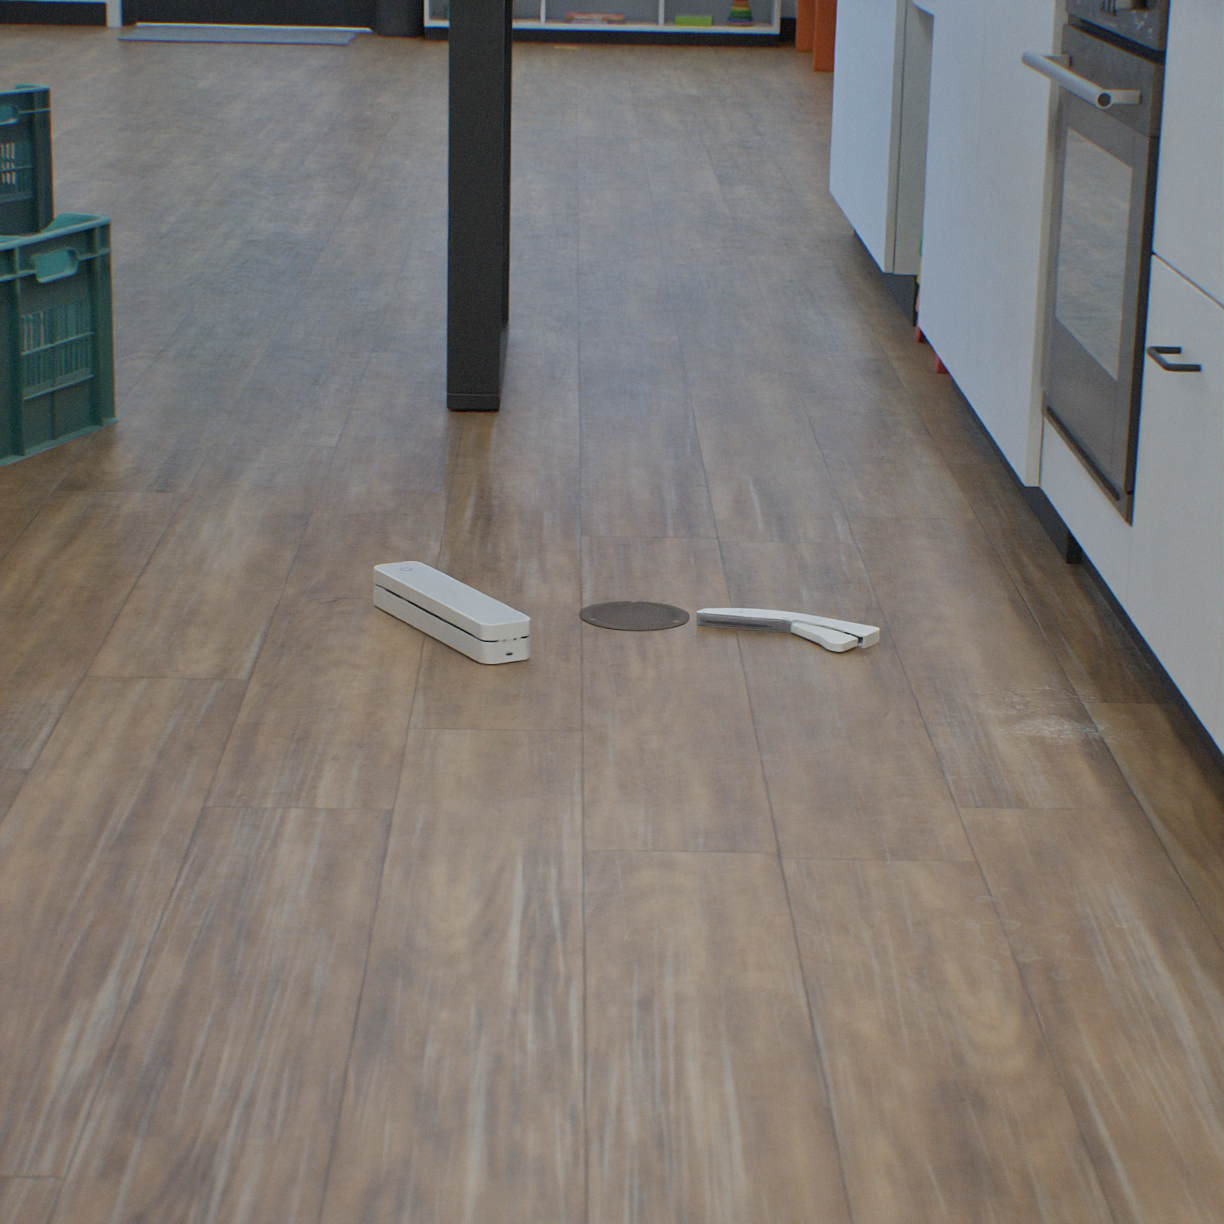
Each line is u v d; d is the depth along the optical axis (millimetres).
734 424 4648
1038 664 3373
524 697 3204
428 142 8382
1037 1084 2258
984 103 4230
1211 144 2826
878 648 3423
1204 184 2853
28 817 2794
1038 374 3759
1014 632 3503
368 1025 2338
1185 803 2909
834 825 2823
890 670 3336
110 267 4512
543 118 9090
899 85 5439
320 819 2807
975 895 2649
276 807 2837
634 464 4349
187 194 7173
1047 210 3703
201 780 2910
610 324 5517
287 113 9060
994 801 2902
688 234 6700
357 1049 2293
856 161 6087
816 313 5688
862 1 6024
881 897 2638
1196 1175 2113
